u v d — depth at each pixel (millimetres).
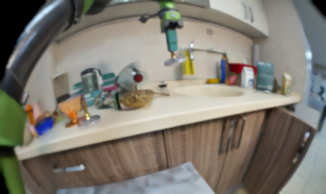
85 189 256
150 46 721
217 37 840
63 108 227
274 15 466
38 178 202
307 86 688
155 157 387
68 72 538
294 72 628
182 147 422
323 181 458
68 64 508
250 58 1013
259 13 547
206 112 313
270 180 524
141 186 299
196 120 313
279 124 464
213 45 869
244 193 850
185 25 712
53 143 180
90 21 373
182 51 757
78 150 271
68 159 264
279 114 456
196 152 460
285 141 427
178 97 457
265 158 585
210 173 572
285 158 424
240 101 385
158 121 275
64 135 211
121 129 250
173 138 391
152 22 625
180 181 316
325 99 2192
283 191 712
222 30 814
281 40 598
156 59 785
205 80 980
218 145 492
